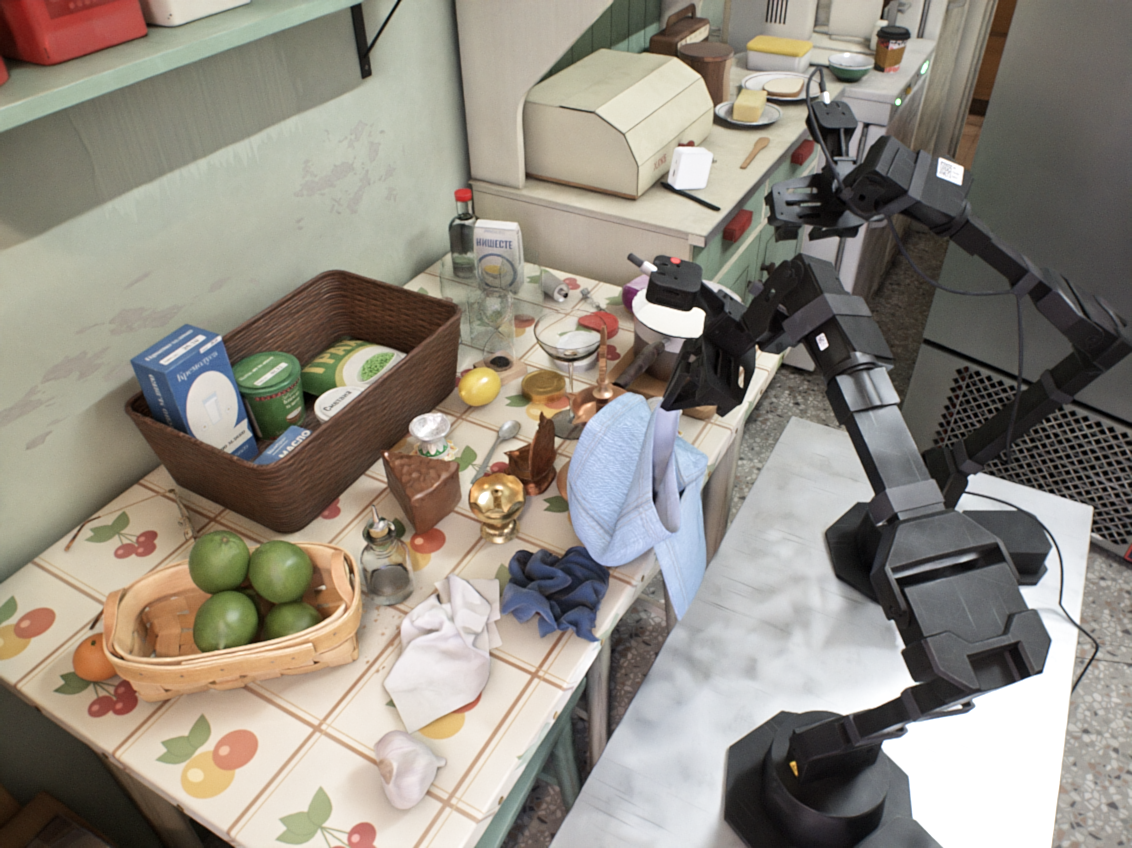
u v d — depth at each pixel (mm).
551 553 1015
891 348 2674
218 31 844
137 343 1100
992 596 627
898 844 865
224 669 833
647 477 874
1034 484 2032
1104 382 1800
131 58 780
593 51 1864
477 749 840
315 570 957
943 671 593
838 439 1439
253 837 775
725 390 788
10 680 908
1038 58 1602
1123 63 1509
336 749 842
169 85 1027
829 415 2423
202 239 1140
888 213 907
